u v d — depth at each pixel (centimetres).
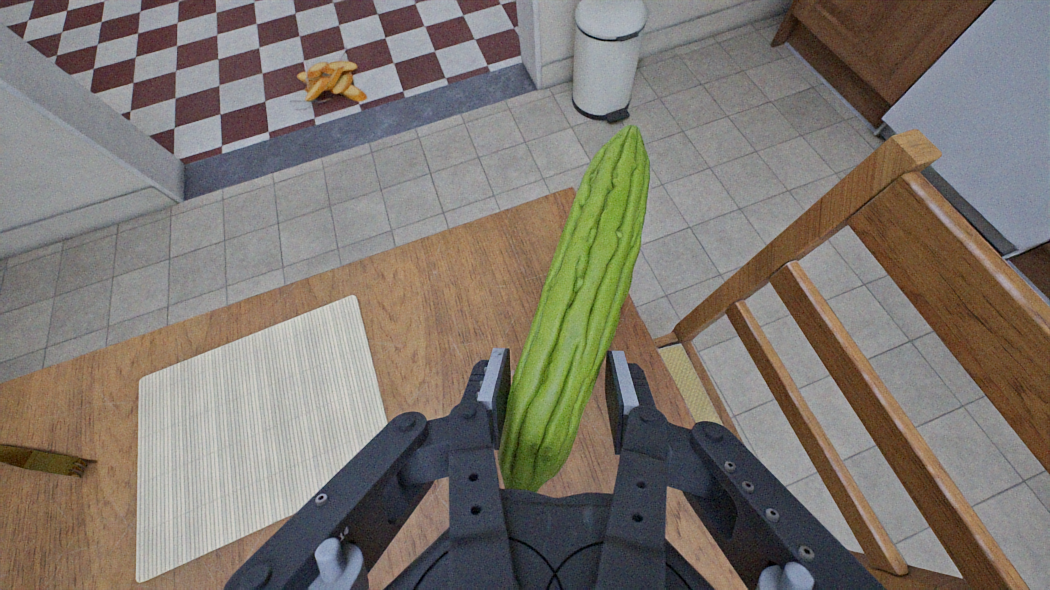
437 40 187.3
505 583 7.1
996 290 28.9
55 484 42.3
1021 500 99.9
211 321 49.3
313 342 47.1
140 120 175.3
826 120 154.5
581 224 16.8
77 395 46.2
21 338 133.8
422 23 193.3
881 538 45.2
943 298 32.6
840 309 122.8
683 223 138.6
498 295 48.6
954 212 30.8
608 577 7.2
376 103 171.8
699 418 69.3
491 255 51.0
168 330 49.1
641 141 19.8
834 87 159.3
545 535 8.8
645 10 131.2
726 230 136.6
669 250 134.5
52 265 145.5
